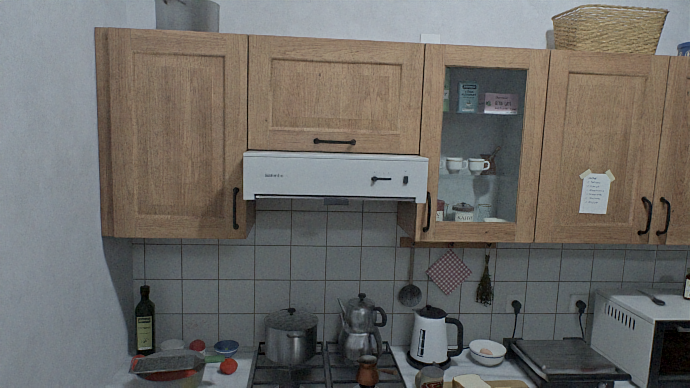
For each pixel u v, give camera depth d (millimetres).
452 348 2163
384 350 2103
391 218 2087
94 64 1609
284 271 2078
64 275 1433
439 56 1688
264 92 1654
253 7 1928
